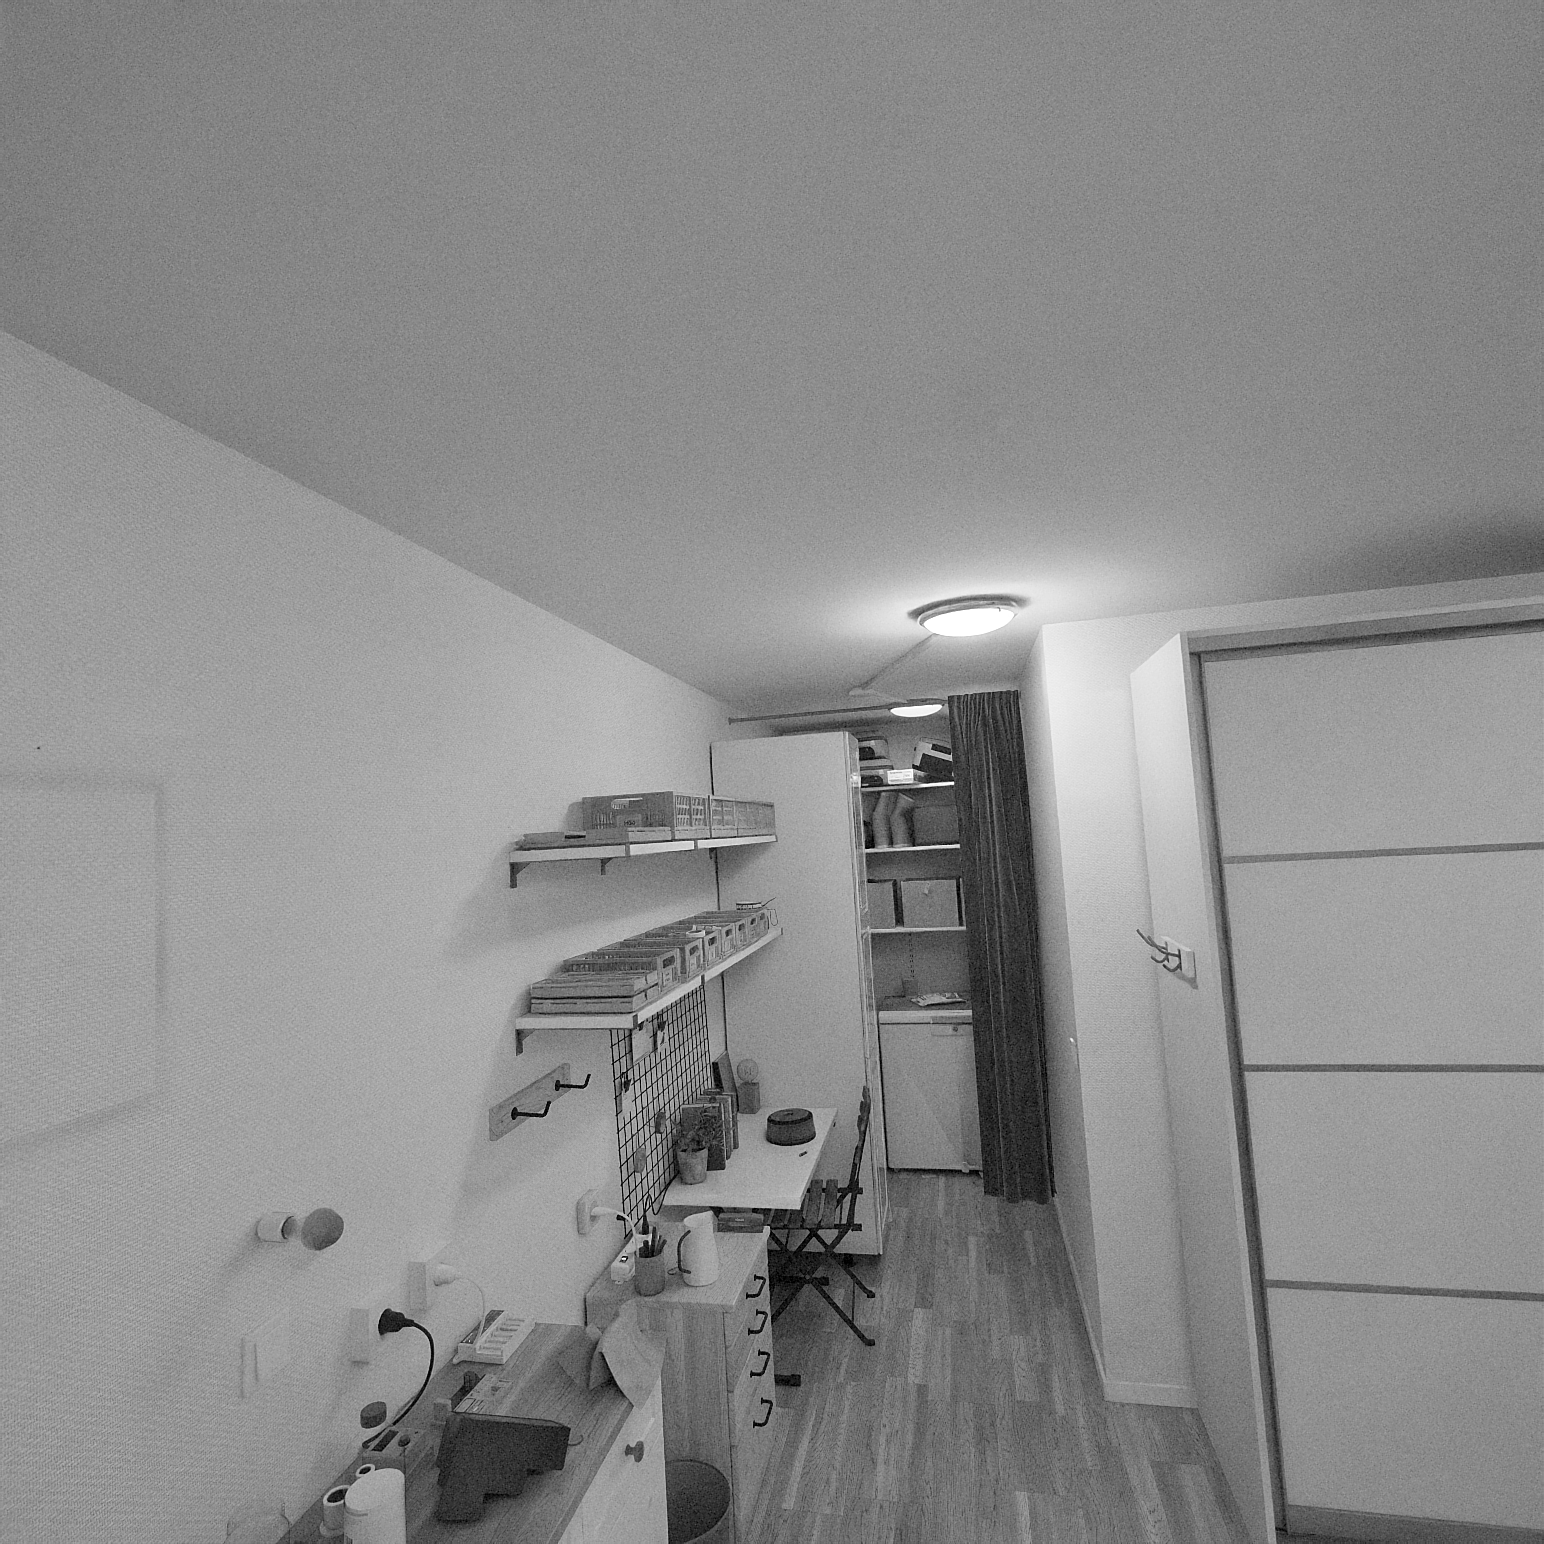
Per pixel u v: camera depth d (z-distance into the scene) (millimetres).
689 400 1285
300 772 1443
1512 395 1426
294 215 872
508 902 2071
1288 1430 2090
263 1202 1304
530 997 2140
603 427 1353
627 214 897
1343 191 925
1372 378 1341
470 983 1887
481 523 1720
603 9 675
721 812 2896
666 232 927
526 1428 1351
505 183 846
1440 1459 2018
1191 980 2337
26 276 937
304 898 1430
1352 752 2152
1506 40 751
